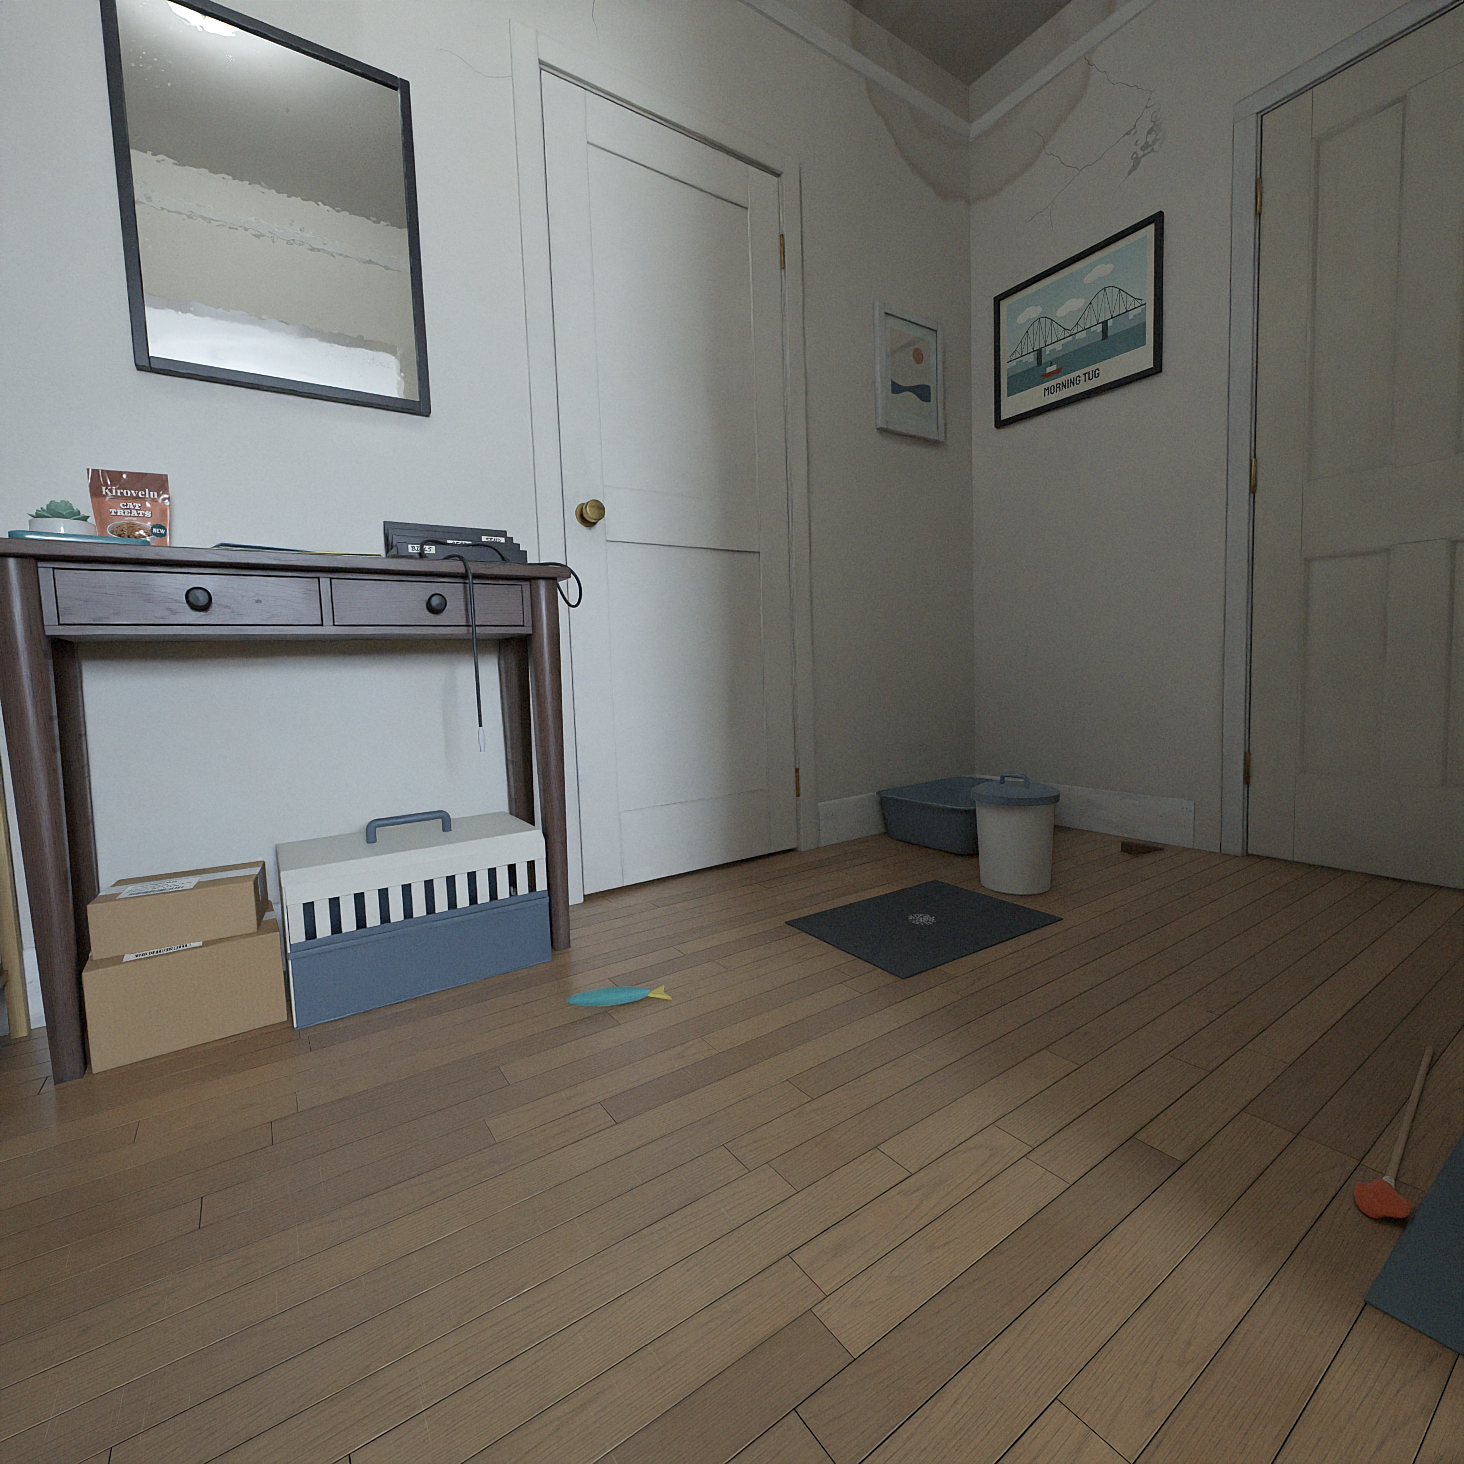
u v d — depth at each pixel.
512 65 1.603
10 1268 0.714
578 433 1.739
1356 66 1.674
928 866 1.988
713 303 1.952
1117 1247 0.691
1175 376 2.024
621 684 1.843
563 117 1.685
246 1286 0.682
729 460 2.003
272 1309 0.656
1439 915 1.497
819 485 2.186
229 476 1.350
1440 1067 0.963
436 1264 0.700
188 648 1.326
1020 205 2.372
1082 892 1.724
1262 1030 1.073
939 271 2.454
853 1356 0.592
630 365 1.819
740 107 1.965
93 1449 0.541
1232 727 1.970
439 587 1.322
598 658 1.794
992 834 1.740
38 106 1.182
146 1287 0.685
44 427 1.203
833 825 2.268
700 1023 1.156
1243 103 1.846
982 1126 0.876
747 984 1.291
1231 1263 0.668
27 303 1.185
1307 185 1.763
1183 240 1.983
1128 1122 0.874
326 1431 0.548
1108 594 2.225
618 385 1.802
